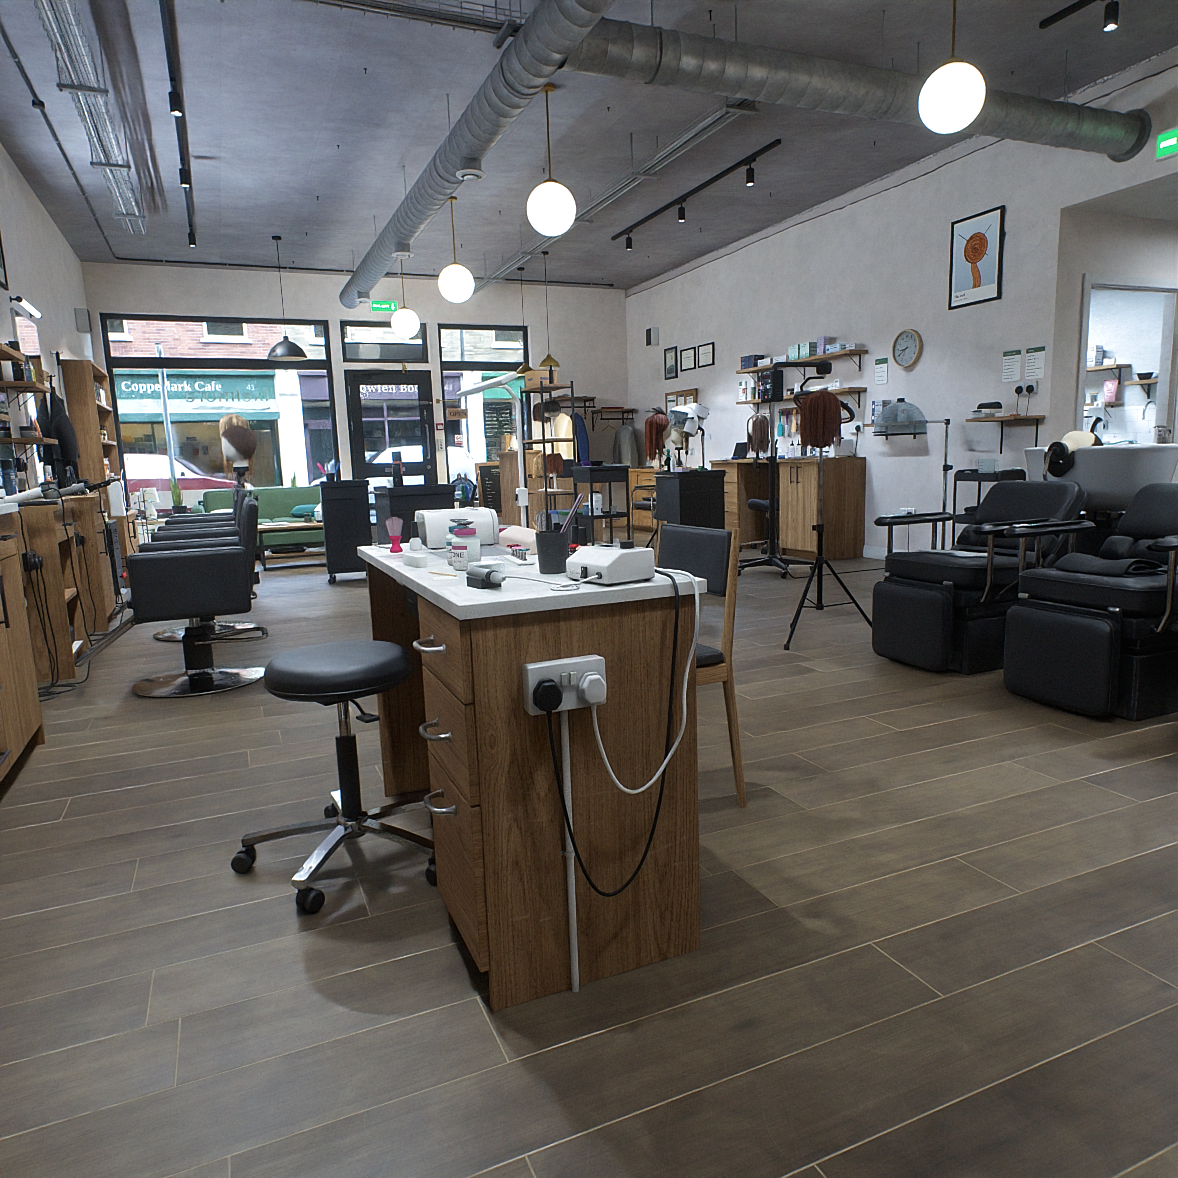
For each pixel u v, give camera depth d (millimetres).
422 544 2374
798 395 6749
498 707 1464
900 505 7154
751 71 3978
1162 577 3058
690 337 9999
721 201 7543
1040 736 2863
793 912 1832
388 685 1973
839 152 6403
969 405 6406
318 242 8451
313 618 5541
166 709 3558
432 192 5442
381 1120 1297
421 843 2018
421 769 2574
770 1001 1541
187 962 1730
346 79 4898
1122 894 1861
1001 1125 1247
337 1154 1237
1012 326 6003
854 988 1570
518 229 8223
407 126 5610
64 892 2038
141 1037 1508
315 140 5798
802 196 7484
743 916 1824
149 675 4160
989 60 4960
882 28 4529
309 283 9832
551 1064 1402
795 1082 1344
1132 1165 1173
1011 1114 1267
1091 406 7412
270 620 5527
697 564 2403
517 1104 1318
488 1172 1196
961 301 6369
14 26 4215
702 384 9854
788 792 2470
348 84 4963
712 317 9526
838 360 7688
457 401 10617
